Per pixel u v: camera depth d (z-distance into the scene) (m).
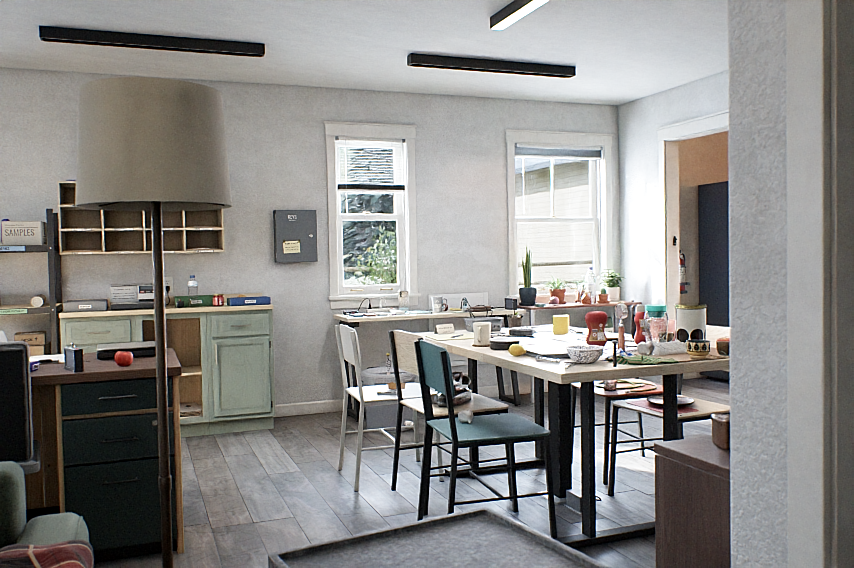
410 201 5.922
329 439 4.874
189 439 4.951
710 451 1.667
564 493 3.568
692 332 3.207
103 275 5.168
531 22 4.188
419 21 4.130
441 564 1.320
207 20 4.041
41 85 5.004
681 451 1.672
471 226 6.131
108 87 1.498
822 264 1.087
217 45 4.397
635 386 3.977
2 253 4.949
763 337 1.215
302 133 5.626
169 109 1.514
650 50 4.817
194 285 4.939
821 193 1.084
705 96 5.595
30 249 4.605
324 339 5.725
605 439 3.813
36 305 4.647
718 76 5.465
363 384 5.121
